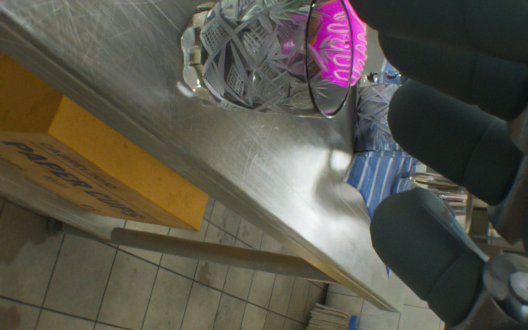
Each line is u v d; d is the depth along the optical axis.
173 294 1.765
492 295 0.086
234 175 0.436
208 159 0.403
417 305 2.751
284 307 2.506
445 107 0.092
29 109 0.754
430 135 0.093
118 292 1.536
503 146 0.085
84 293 1.420
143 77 0.335
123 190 0.894
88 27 0.292
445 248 0.095
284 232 0.551
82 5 0.286
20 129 0.743
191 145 0.383
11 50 0.283
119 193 0.919
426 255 0.096
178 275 1.782
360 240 0.725
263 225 0.538
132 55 0.324
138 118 0.338
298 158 0.538
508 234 0.087
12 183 0.972
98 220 1.174
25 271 1.248
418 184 0.810
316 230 0.590
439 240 0.095
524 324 0.083
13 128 0.750
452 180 0.094
